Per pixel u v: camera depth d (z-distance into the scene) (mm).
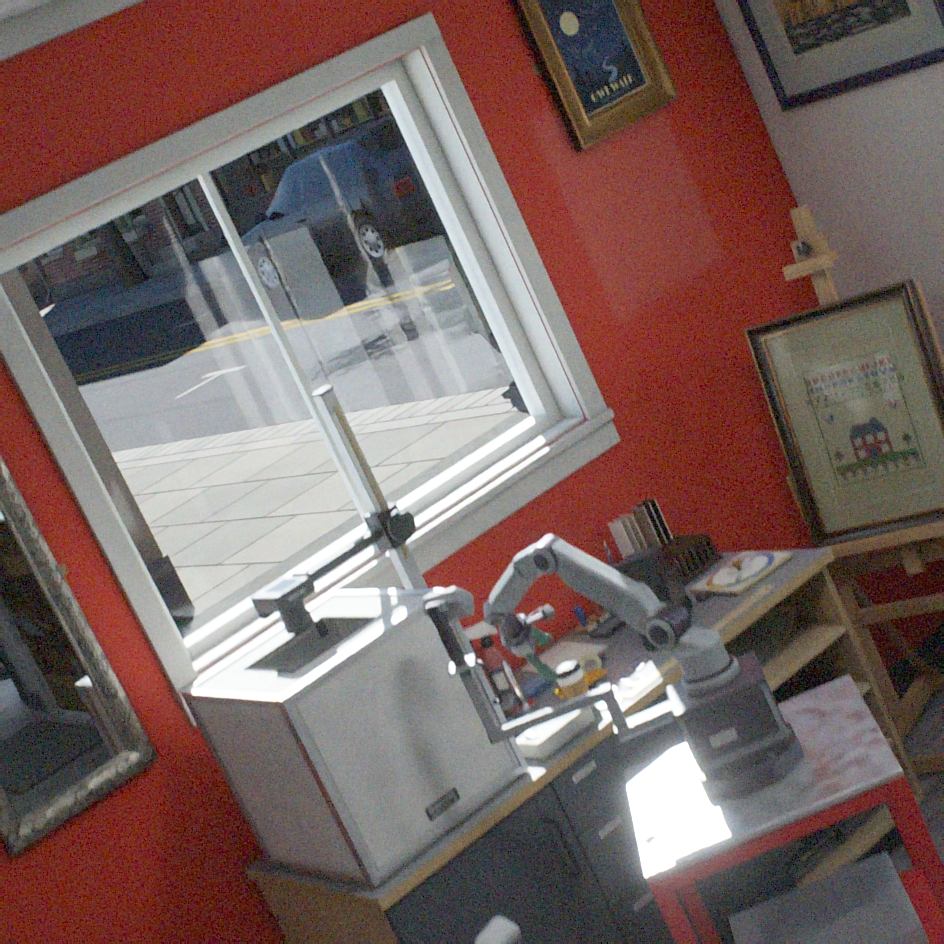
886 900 4195
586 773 4440
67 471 4410
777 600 4778
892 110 5303
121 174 4523
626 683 4625
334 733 4138
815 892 4358
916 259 5492
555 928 4368
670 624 4064
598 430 5256
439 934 4200
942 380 5104
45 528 4392
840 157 5521
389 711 4216
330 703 4137
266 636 4581
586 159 5304
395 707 4224
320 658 4244
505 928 2654
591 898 4428
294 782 4237
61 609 4374
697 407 5472
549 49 5217
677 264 5461
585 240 5287
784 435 5388
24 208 4387
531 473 5126
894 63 5196
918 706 5700
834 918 4220
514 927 2659
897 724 5581
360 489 4490
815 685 5063
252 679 4324
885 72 5222
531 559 4204
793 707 4358
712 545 5171
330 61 4852
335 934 4403
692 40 5539
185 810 4542
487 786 4343
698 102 5539
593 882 4434
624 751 4504
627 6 5376
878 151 5408
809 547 5676
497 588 4317
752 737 4042
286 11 4813
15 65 4416
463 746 4316
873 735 4053
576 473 5225
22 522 4330
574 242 5266
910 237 5470
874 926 4120
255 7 4766
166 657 4518
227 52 4716
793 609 4990
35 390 4379
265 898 4620
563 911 4383
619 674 4716
